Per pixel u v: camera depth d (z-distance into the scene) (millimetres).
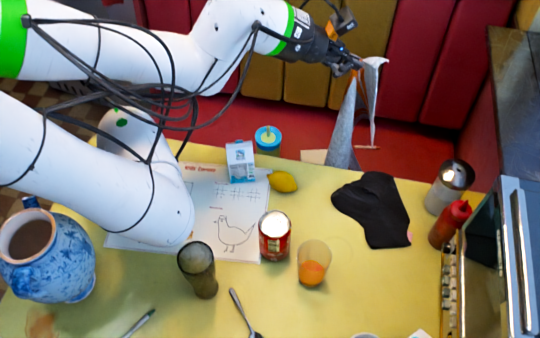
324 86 1434
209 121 713
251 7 725
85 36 639
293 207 1027
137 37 711
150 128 863
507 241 607
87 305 901
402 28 1232
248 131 1533
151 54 657
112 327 875
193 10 1340
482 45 1212
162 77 751
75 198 599
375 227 987
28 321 882
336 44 894
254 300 904
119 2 1464
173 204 745
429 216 1007
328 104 1490
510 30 1041
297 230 993
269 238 861
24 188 542
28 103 2266
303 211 1020
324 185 1060
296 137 1515
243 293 912
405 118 1450
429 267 937
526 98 912
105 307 899
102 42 662
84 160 589
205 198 1044
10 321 882
